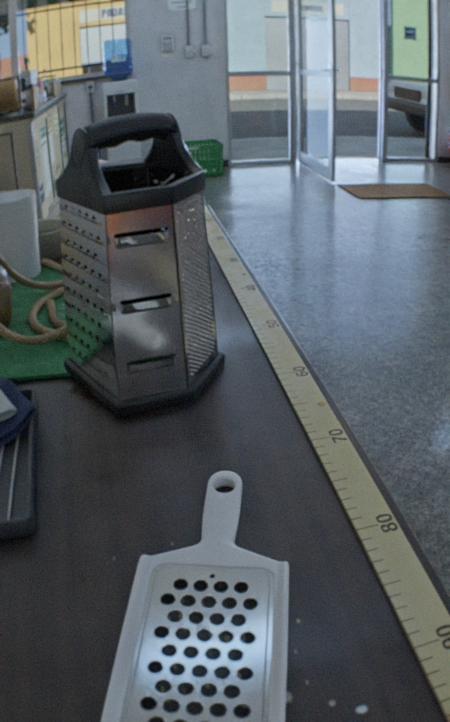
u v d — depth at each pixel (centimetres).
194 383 50.7
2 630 29.6
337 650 28.7
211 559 34.0
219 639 28.7
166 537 36.8
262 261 316.0
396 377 211.1
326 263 312.0
